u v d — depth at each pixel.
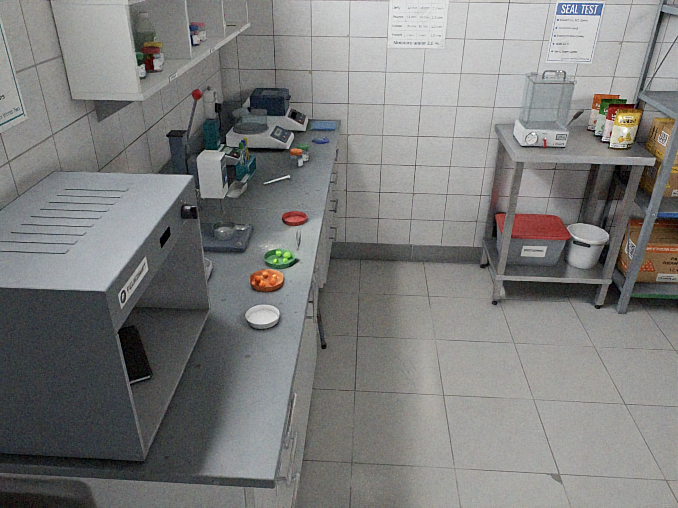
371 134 3.172
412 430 2.331
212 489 1.091
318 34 2.926
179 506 1.123
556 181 3.242
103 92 1.513
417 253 3.533
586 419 2.392
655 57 2.881
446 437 2.300
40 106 1.384
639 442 2.285
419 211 3.389
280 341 1.411
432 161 3.229
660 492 2.078
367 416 2.397
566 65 2.927
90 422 1.032
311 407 2.440
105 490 1.112
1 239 1.031
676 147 2.600
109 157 1.766
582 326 2.968
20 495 1.137
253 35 2.950
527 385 2.572
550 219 3.180
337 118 3.139
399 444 2.266
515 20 2.836
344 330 2.922
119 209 1.148
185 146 1.720
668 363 2.714
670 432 2.333
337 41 2.937
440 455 2.219
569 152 2.686
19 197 1.197
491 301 3.167
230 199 2.173
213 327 1.459
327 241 3.048
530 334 2.904
